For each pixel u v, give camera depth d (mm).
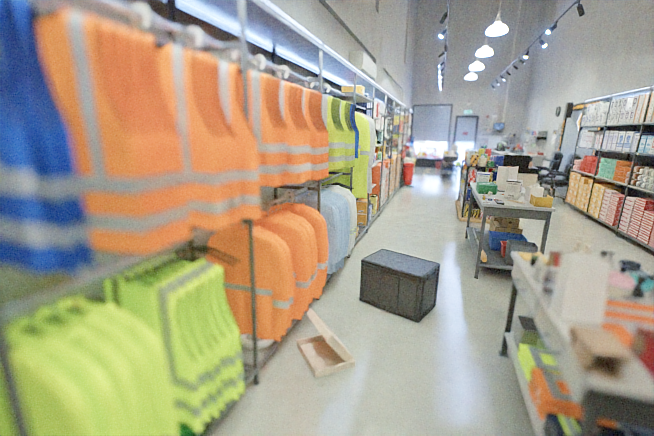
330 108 2848
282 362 2320
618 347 1135
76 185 825
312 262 2431
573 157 7240
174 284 1338
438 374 2225
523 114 14056
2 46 729
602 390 1116
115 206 1016
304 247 2280
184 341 1344
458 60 14393
